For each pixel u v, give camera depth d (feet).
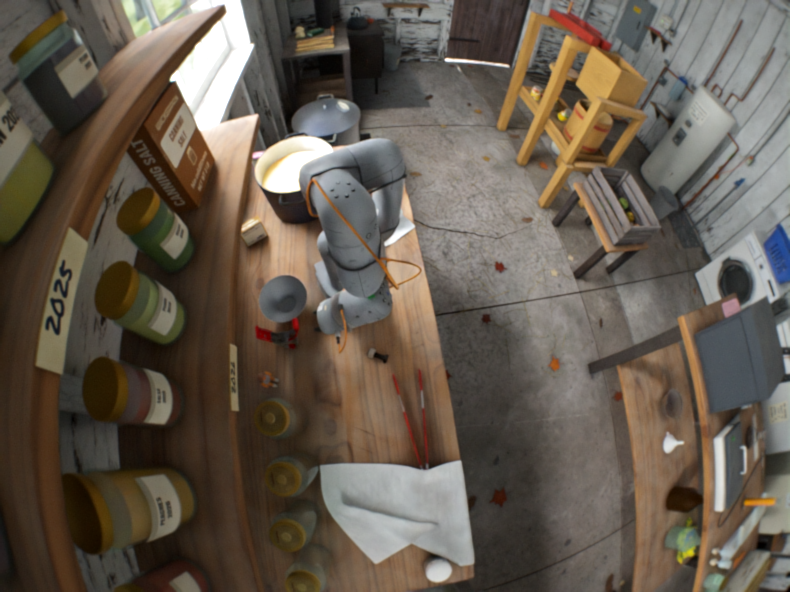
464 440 4.794
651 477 3.386
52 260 0.372
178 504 0.813
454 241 6.381
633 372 4.258
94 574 0.590
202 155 1.548
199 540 0.869
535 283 5.996
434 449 2.282
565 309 5.755
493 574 3.655
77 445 0.937
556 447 4.636
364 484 2.161
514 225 6.586
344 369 2.559
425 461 2.242
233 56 3.335
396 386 2.421
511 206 6.813
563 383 5.134
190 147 1.397
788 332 2.433
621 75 3.387
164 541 0.838
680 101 5.888
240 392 2.455
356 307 1.842
